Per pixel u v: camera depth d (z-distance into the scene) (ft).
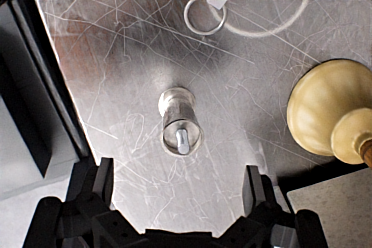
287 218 0.822
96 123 1.258
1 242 4.549
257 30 1.191
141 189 1.348
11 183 3.357
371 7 1.186
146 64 1.205
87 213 0.772
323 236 0.758
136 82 1.222
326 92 1.198
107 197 0.872
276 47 1.213
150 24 1.165
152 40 1.181
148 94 1.237
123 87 1.224
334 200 1.245
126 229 0.721
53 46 1.167
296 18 1.186
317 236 0.757
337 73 1.213
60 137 3.605
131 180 1.334
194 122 1.070
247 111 1.278
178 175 1.339
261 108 1.277
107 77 1.210
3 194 3.768
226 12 1.153
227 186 1.366
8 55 3.317
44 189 4.339
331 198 1.256
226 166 1.340
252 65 1.227
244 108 1.273
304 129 1.257
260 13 1.174
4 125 3.174
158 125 1.274
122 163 1.311
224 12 1.153
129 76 1.214
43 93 3.455
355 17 1.195
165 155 1.311
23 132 3.272
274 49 1.214
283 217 0.824
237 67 1.226
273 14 1.177
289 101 1.267
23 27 3.283
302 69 1.242
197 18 1.168
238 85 1.246
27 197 4.361
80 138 3.675
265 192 0.887
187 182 1.350
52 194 4.366
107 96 1.230
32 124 3.483
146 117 1.262
